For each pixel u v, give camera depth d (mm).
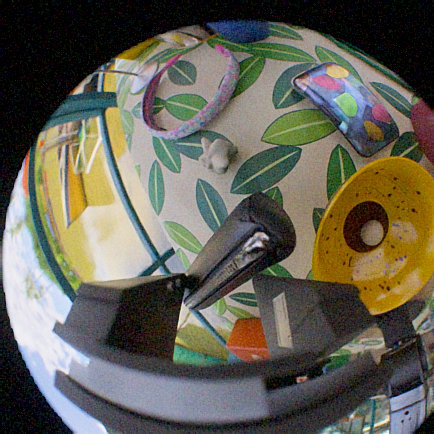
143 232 558
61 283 201
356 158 91
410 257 90
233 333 269
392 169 56
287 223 76
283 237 70
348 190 97
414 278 82
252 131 109
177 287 97
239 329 272
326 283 57
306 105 76
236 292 254
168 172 157
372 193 96
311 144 101
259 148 119
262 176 136
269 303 88
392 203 89
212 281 93
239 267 78
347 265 143
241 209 74
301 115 85
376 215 109
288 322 61
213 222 186
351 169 100
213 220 184
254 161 128
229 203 164
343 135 78
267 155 121
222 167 111
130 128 117
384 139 55
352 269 142
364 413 1134
